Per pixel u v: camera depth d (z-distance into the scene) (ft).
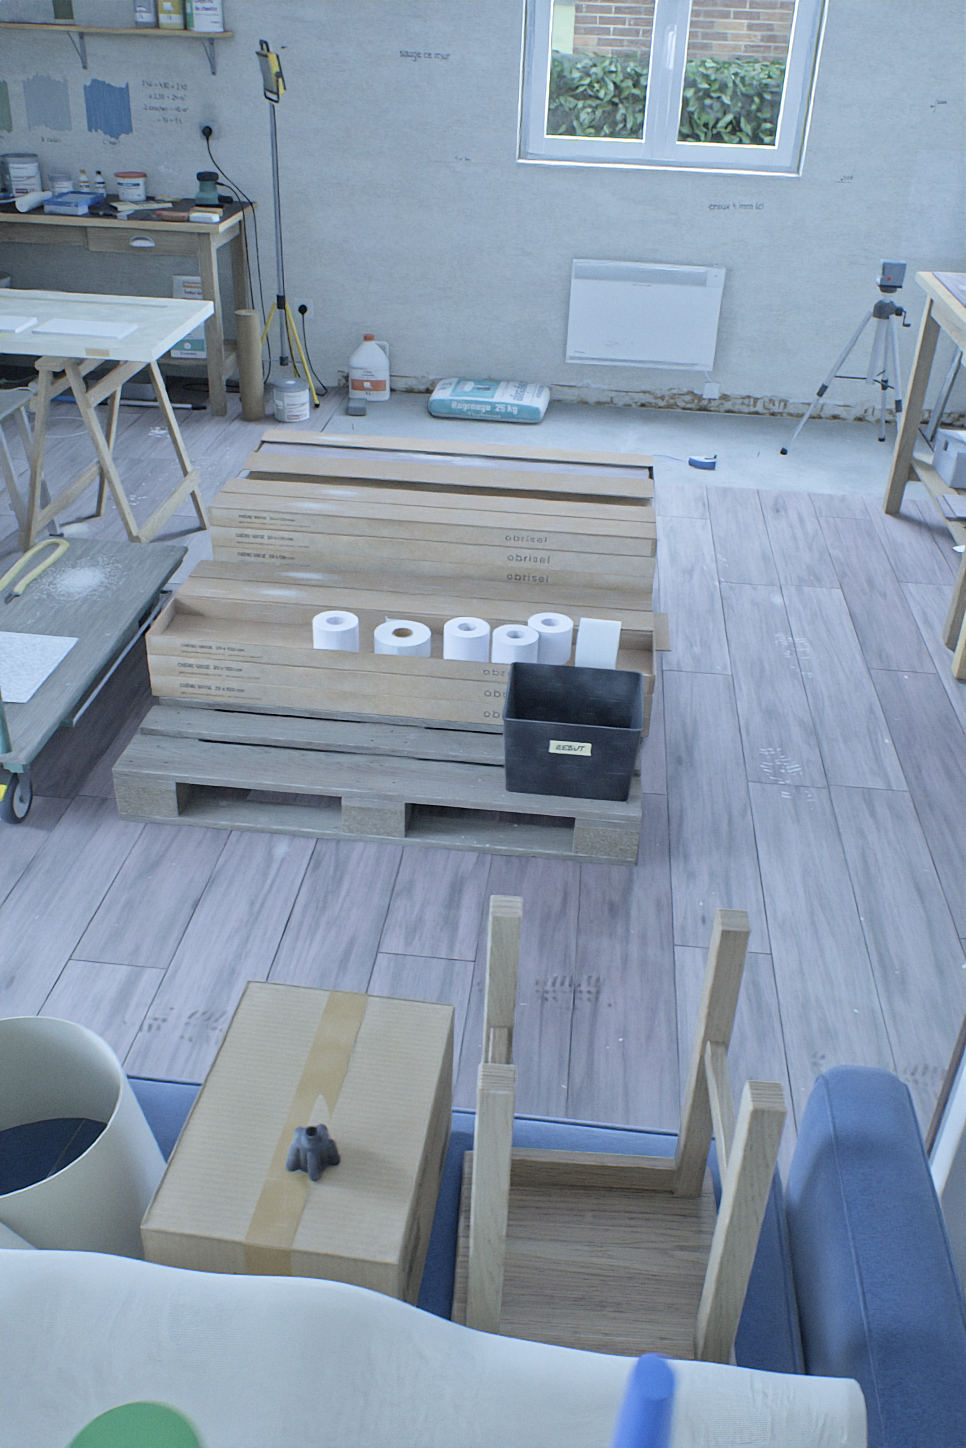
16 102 17.823
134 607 10.911
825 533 14.969
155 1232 4.058
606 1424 3.082
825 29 16.333
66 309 12.819
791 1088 7.486
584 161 17.716
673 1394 0.888
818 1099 4.981
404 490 11.780
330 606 10.493
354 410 18.286
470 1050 7.660
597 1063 7.604
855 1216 4.440
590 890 9.028
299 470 12.281
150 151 17.973
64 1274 3.310
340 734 9.835
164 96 17.580
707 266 17.878
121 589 11.209
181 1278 3.307
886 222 17.441
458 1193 5.065
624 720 9.701
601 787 9.100
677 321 18.150
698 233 17.770
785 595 13.434
